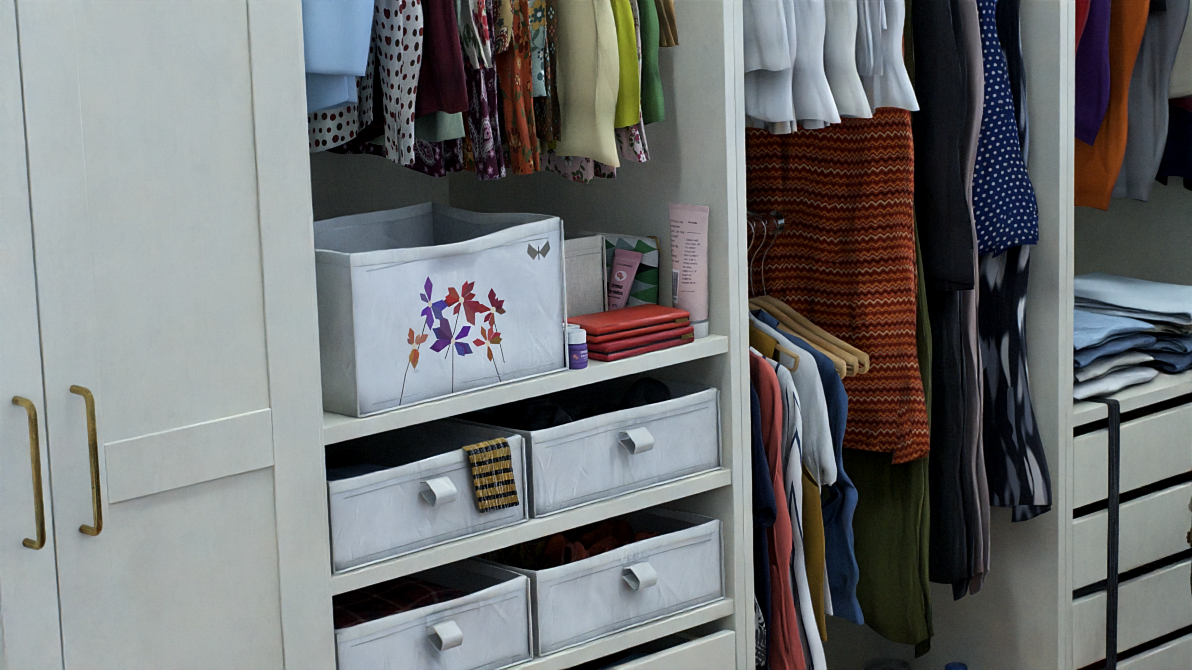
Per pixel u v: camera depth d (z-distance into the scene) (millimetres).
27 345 2922
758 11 3698
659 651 3890
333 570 3298
